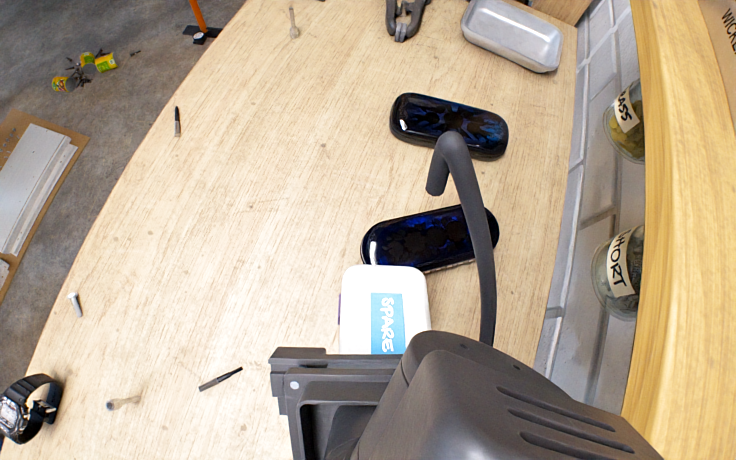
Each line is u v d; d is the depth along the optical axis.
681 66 0.138
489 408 0.050
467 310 0.368
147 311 0.339
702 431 0.085
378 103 0.440
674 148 0.120
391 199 0.400
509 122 0.450
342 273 0.370
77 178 1.288
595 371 0.288
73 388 0.305
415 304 0.242
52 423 0.288
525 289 0.381
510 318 0.369
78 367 0.312
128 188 0.378
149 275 0.351
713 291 0.101
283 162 0.404
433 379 0.058
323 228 0.383
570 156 0.487
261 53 0.453
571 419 0.056
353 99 0.439
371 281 0.251
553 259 0.395
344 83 0.446
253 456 0.306
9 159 1.221
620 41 0.413
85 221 1.236
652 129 0.136
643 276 0.118
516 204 0.412
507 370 0.093
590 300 0.331
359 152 0.415
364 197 0.398
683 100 0.129
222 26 1.592
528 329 0.367
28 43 1.508
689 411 0.087
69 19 1.574
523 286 0.382
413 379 0.069
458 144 0.078
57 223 1.222
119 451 0.292
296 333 0.347
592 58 0.494
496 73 0.476
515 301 0.375
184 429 0.307
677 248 0.105
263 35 0.464
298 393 0.169
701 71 0.140
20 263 1.154
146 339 0.330
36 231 1.202
